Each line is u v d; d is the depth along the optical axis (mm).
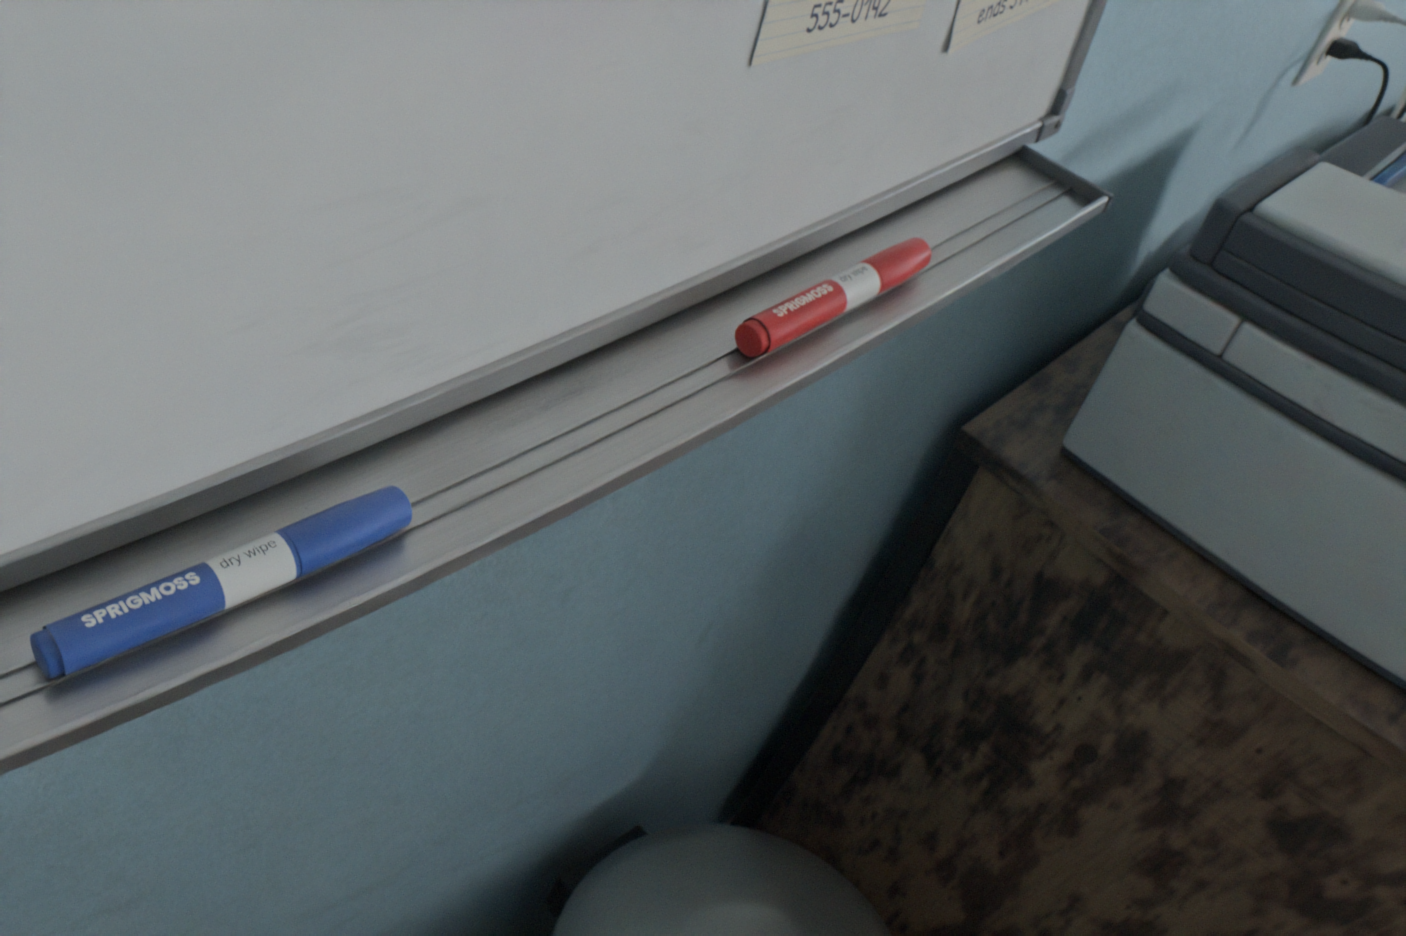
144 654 379
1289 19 829
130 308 358
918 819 923
